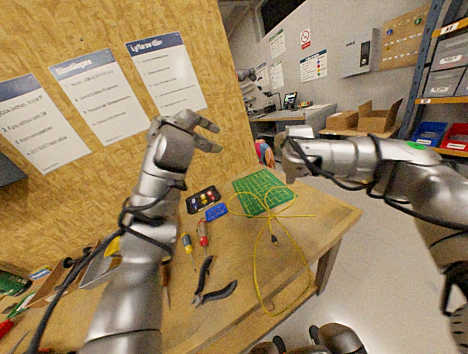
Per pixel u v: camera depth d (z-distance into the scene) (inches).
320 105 67.63
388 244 35.61
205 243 16.36
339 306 28.66
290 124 68.66
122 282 4.67
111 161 19.74
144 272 5.52
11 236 16.23
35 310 14.02
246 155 30.65
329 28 50.71
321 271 23.88
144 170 6.01
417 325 21.15
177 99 20.69
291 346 25.50
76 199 19.17
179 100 20.86
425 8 28.67
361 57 44.72
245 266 13.17
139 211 5.98
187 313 10.88
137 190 6.23
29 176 15.38
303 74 71.74
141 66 17.12
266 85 101.16
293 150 7.34
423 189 4.76
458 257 2.91
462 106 31.21
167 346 9.08
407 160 5.15
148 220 6.04
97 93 16.06
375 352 20.55
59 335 10.95
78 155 17.45
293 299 28.70
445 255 3.22
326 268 21.85
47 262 19.79
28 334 11.67
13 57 11.30
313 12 52.01
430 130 35.92
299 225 15.28
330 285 32.82
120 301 4.05
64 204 18.57
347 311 27.38
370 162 5.93
